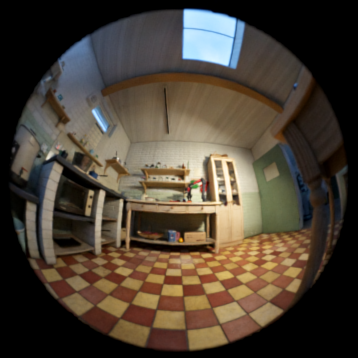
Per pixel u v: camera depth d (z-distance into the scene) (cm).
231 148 261.6
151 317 12.4
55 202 33.8
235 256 91.3
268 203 169.0
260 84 78.1
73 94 41.7
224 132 221.7
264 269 39.1
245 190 212.2
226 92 122.3
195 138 253.5
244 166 238.8
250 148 261.0
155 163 238.2
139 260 87.4
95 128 115.7
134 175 225.9
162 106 165.5
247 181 221.7
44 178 26.1
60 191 40.6
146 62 73.5
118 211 131.5
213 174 191.3
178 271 71.6
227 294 28.4
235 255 94.2
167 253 125.4
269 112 126.4
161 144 261.3
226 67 74.1
